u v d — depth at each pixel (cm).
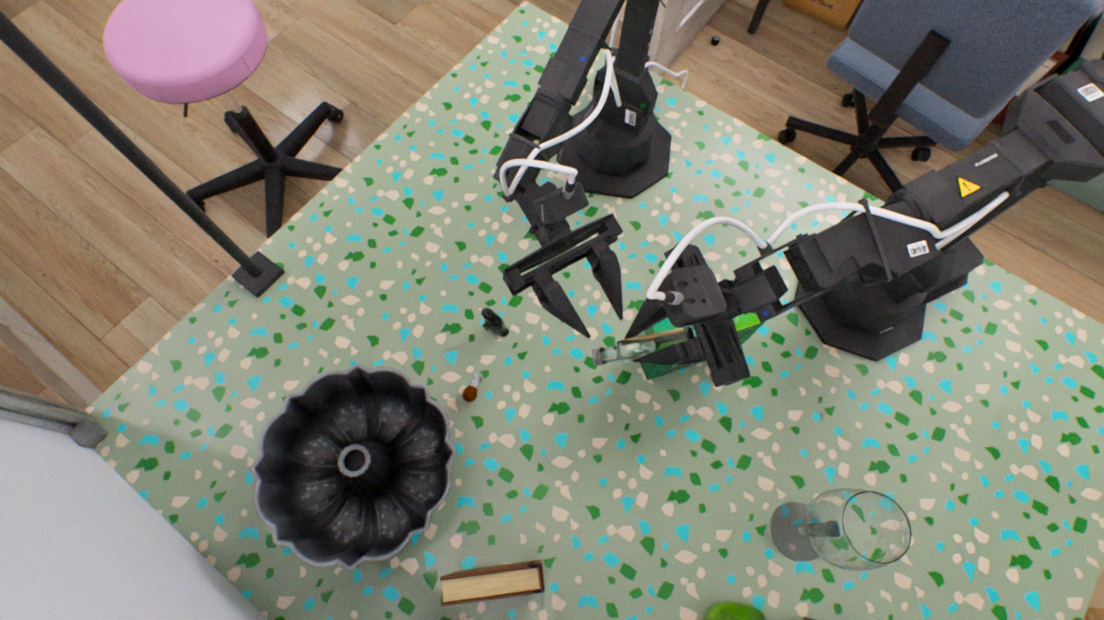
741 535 80.7
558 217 57.5
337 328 91.5
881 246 49.9
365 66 219.2
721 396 88.1
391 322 92.0
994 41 124.0
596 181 101.3
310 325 91.6
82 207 194.5
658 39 192.8
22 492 61.0
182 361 89.1
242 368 88.8
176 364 88.9
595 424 86.3
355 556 74.1
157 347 89.9
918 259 50.3
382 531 79.2
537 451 84.7
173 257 188.0
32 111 209.3
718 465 84.3
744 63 222.2
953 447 85.7
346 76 217.2
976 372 90.1
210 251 189.0
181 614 62.2
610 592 77.8
